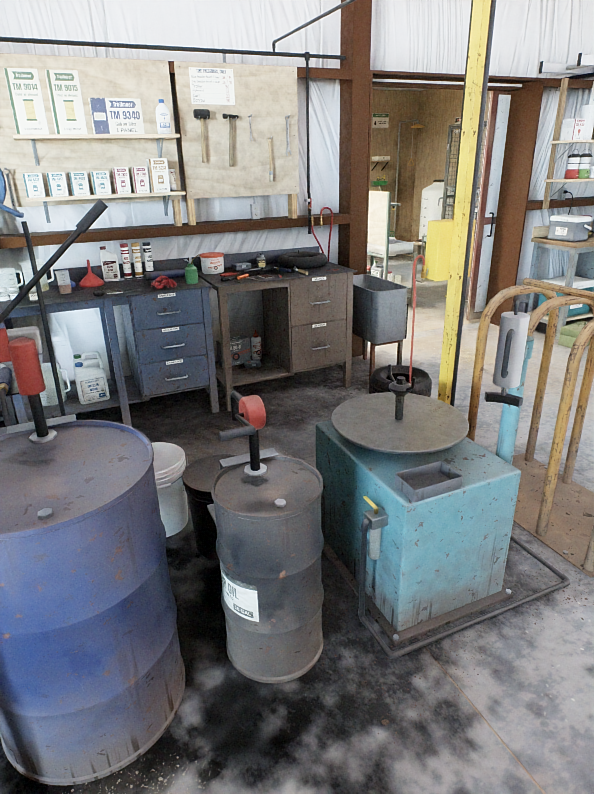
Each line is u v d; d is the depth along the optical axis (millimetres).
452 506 1837
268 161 3896
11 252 3650
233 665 1878
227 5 3640
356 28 3832
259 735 1648
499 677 1812
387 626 1997
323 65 4056
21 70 2965
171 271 3698
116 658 1440
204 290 3464
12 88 2979
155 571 1508
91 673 1407
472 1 2079
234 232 4221
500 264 5426
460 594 2037
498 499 1925
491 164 5199
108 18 3404
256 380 3890
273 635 1727
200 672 1858
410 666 1860
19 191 3345
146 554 1459
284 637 1746
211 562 2372
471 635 1974
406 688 1783
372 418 2161
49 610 1292
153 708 1603
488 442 3313
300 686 1799
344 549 2266
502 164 5250
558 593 2154
